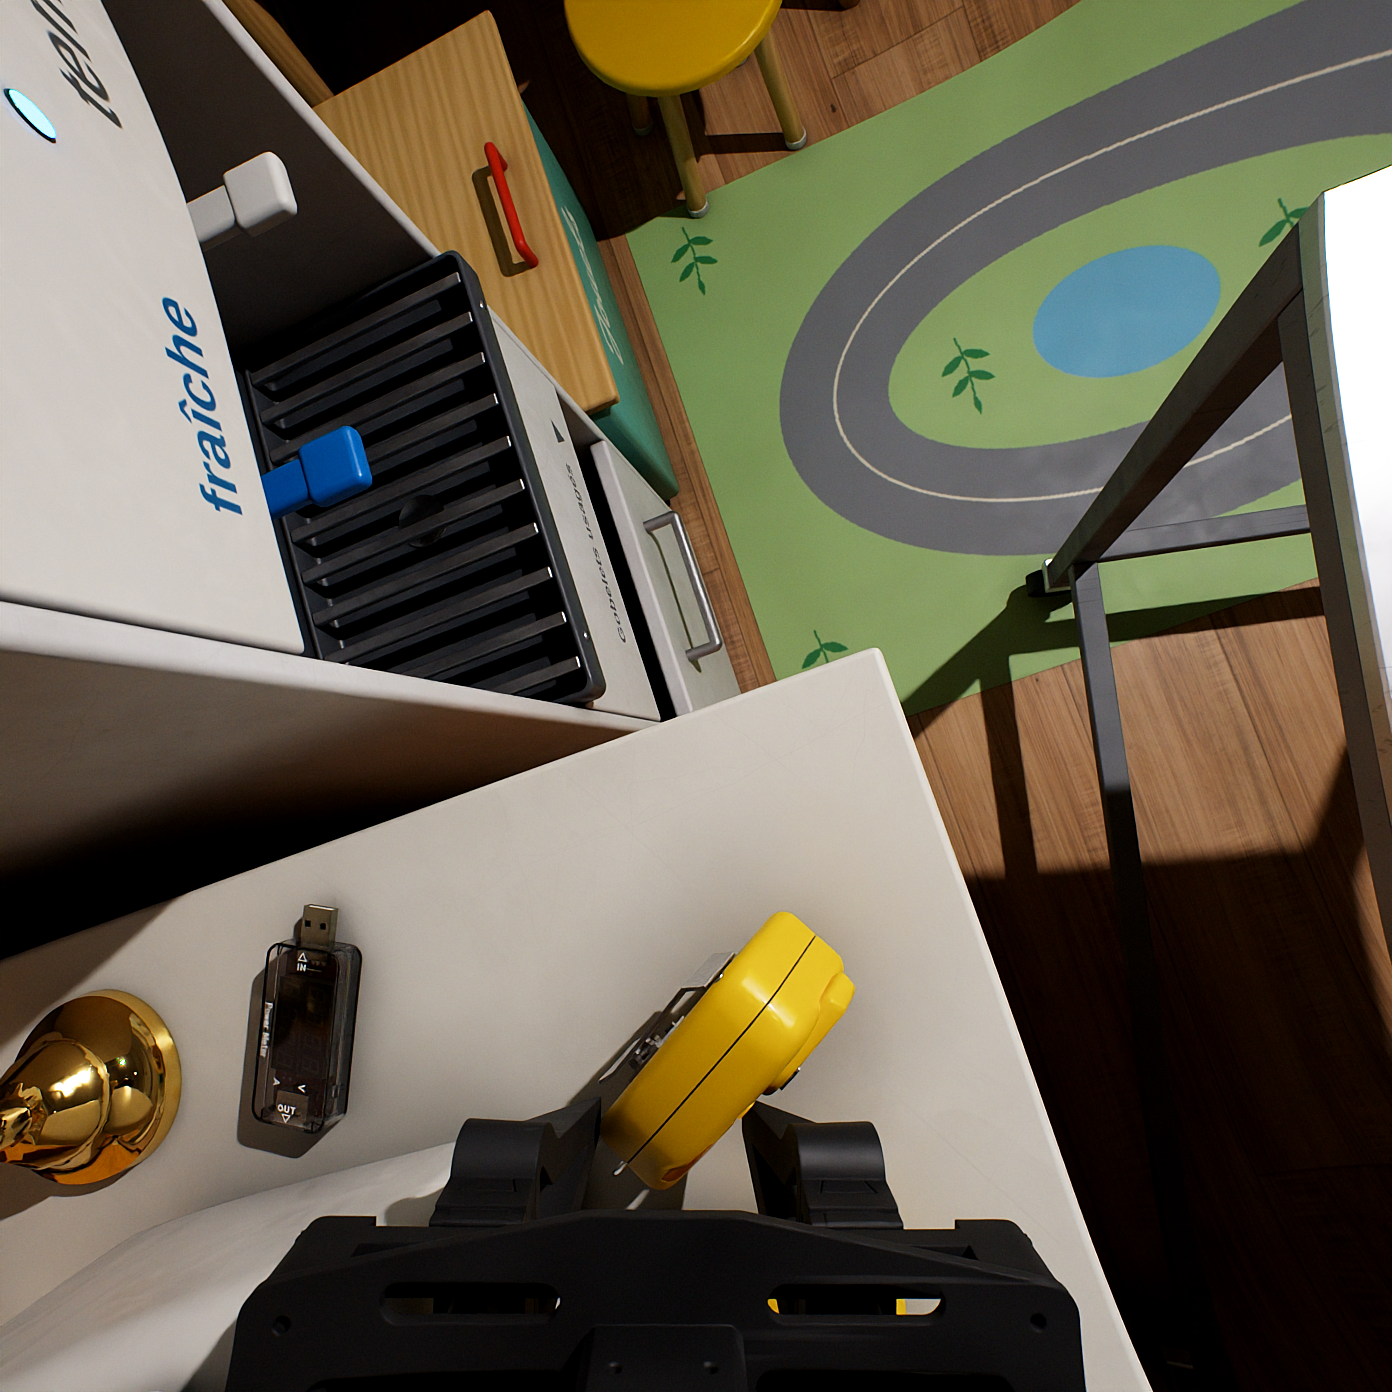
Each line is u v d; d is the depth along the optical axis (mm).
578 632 515
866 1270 160
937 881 287
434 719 381
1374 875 396
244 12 1019
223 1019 343
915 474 1185
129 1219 347
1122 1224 1077
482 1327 159
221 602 253
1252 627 1083
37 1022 362
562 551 540
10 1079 325
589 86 1328
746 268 1254
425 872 327
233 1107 340
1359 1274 1028
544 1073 313
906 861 289
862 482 1200
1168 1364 980
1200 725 1090
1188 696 1095
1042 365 1156
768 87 1141
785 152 1253
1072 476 1140
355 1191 273
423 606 563
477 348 566
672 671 830
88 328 239
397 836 331
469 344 567
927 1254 161
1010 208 1177
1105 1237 1080
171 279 282
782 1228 160
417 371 574
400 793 553
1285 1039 1049
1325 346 381
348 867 335
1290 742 1067
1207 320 1114
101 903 557
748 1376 159
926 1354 160
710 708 308
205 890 349
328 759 391
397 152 978
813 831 297
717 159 1275
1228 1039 1063
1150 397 1124
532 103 1348
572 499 671
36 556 198
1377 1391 1026
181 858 525
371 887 332
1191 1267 879
